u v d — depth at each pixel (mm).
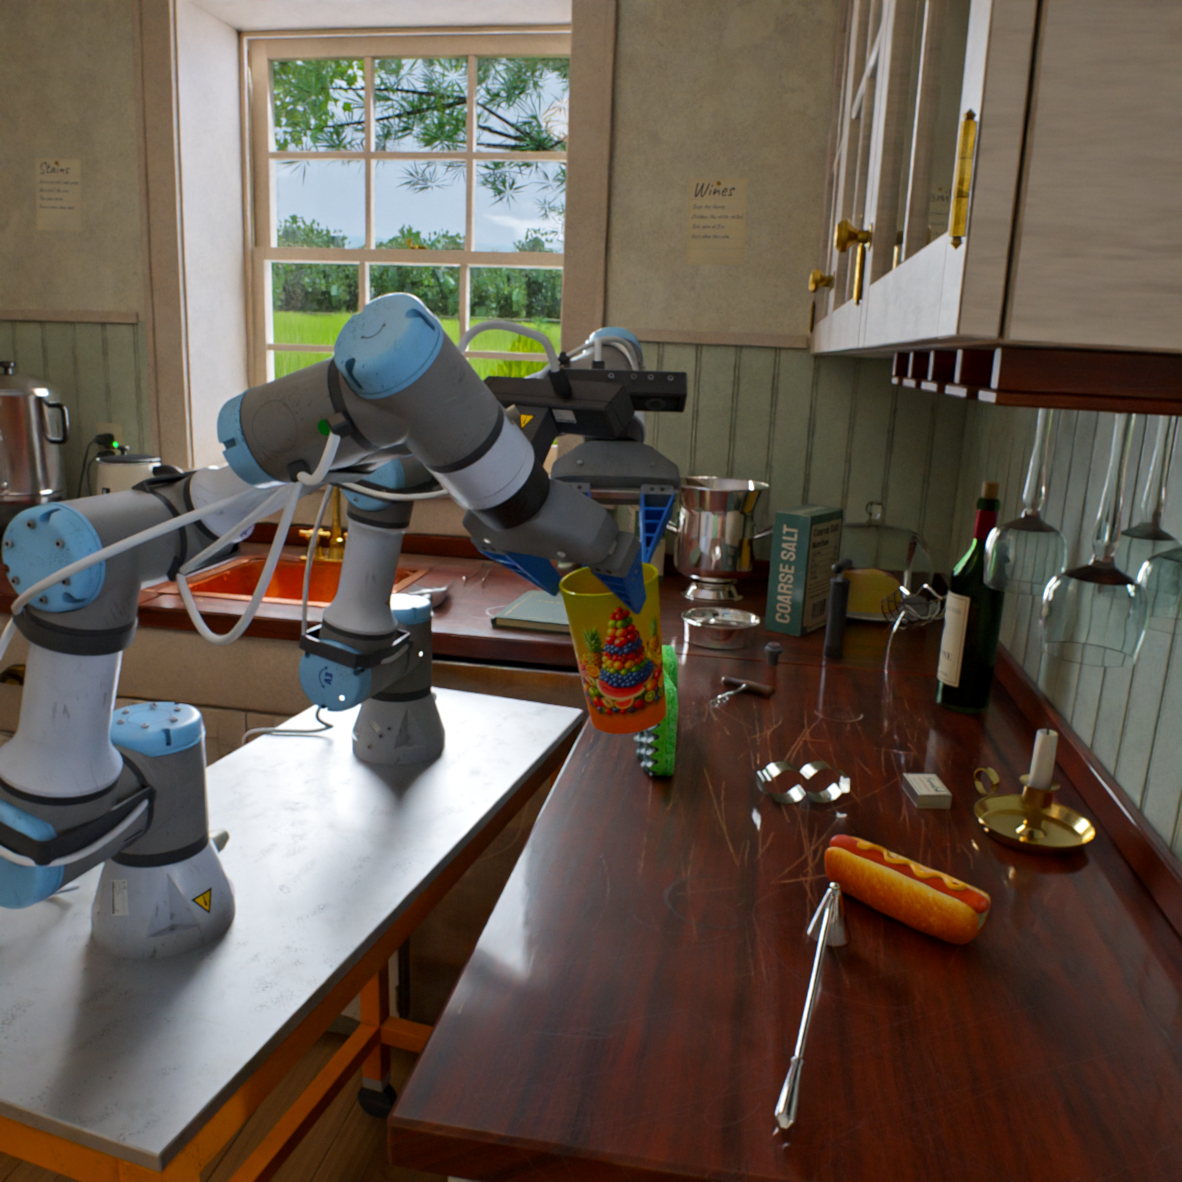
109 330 2303
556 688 1673
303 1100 1561
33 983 825
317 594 2158
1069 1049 701
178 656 1788
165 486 770
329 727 1376
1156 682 986
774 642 1573
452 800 1207
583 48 1978
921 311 571
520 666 1683
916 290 596
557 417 683
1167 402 485
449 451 602
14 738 738
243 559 2144
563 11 2147
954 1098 650
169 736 859
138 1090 713
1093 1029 723
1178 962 810
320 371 587
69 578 659
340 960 882
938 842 1007
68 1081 717
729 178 2004
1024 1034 716
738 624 1747
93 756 746
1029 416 1550
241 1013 804
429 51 2351
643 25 1965
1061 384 491
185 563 761
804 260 2018
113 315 2282
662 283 2074
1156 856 909
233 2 2150
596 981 762
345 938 915
